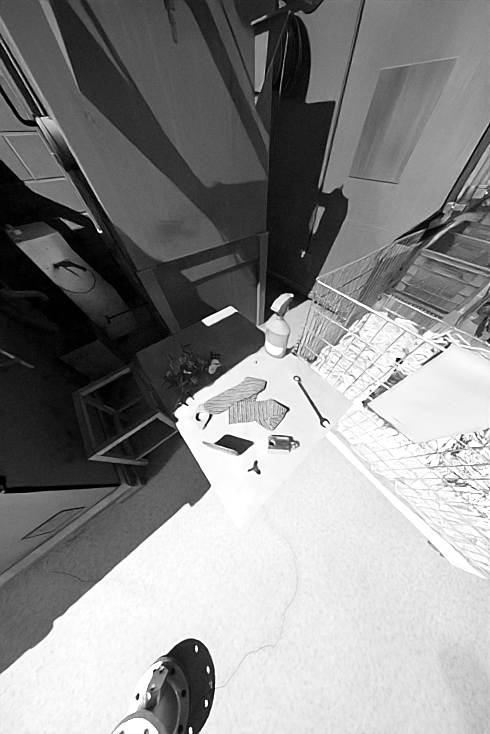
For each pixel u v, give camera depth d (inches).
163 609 26.78
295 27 34.22
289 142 48.97
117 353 48.45
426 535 28.81
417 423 19.63
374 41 29.85
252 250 43.53
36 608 26.40
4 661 23.30
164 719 18.84
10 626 25.21
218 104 23.04
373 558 30.37
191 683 22.74
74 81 15.84
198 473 38.55
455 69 26.00
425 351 35.25
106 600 27.18
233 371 26.09
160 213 26.85
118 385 51.79
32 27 13.26
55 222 50.18
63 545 30.99
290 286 79.80
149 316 71.20
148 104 19.45
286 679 22.98
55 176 45.19
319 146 44.49
